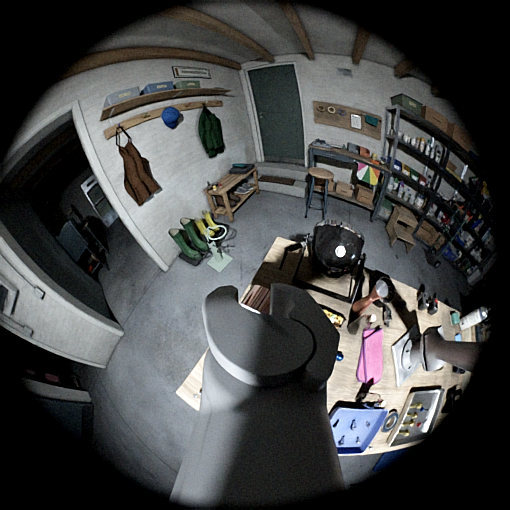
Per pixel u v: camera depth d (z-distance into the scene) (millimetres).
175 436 348
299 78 737
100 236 2822
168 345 1010
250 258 1475
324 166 1823
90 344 634
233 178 1730
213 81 809
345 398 146
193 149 1269
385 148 866
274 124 1678
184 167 1294
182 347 997
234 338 60
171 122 814
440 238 584
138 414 436
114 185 734
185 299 1298
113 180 705
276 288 126
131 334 1079
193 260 1577
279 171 2119
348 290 334
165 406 587
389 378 118
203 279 1411
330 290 350
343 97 679
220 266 1469
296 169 1990
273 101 1299
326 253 303
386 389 99
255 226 1756
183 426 456
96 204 2675
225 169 1848
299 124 1484
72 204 1795
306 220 1689
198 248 1660
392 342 185
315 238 344
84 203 2225
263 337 60
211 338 60
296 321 72
